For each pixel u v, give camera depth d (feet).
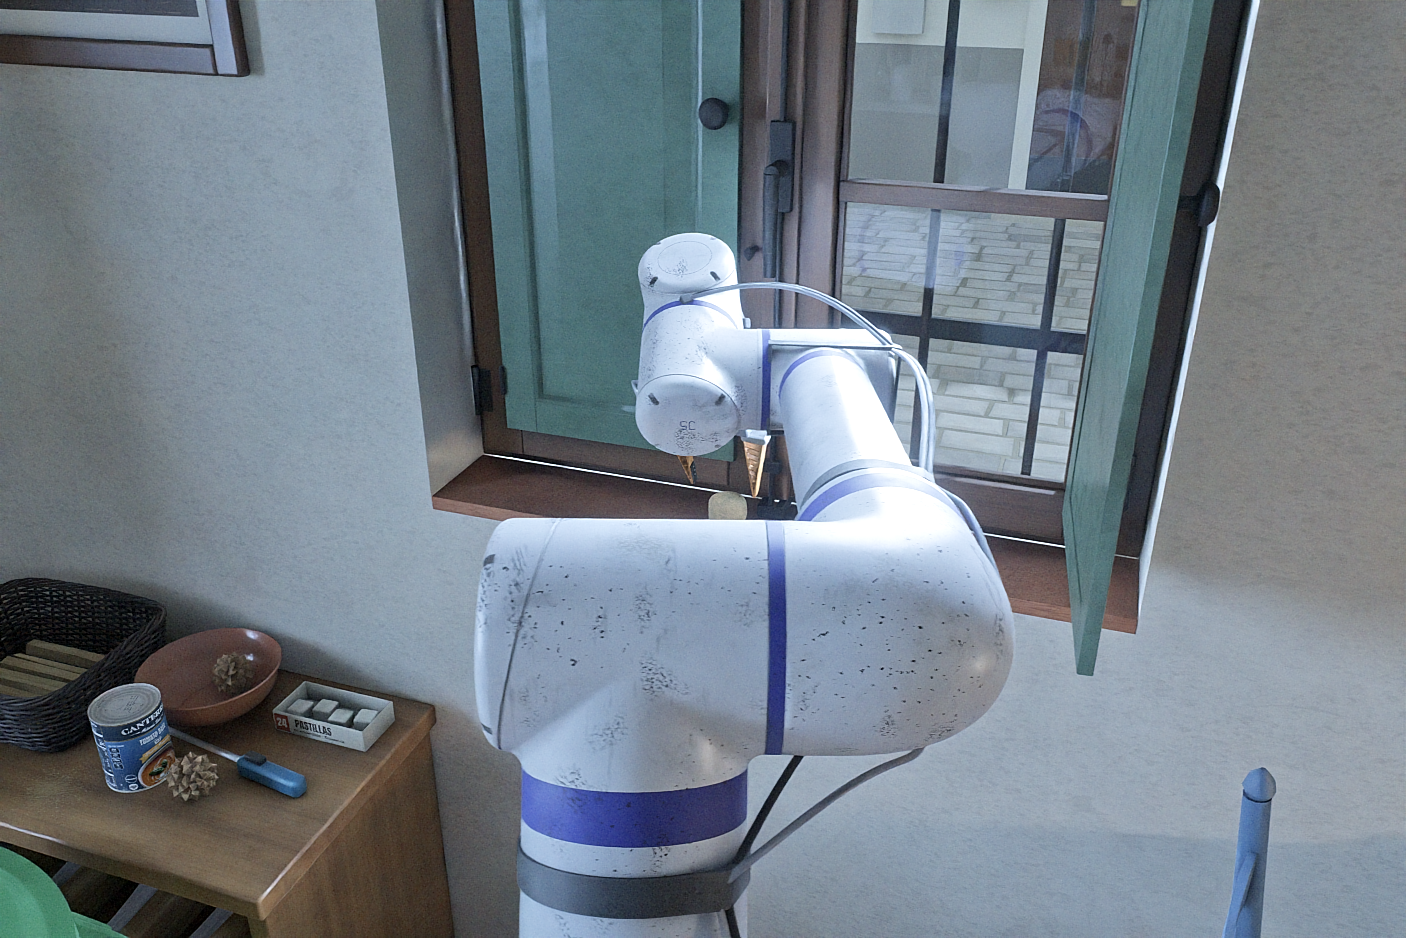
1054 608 4.349
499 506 5.045
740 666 1.796
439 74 4.720
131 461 5.687
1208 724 4.341
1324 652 4.078
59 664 5.809
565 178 4.572
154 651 5.693
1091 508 3.614
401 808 5.553
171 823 4.922
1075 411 4.393
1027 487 4.556
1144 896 4.753
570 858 1.824
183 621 6.052
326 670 5.848
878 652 1.789
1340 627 4.023
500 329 4.955
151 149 4.869
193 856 4.753
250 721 5.533
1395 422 3.694
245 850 4.782
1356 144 3.419
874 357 3.621
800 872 5.326
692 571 1.839
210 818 4.949
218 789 5.110
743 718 1.825
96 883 5.748
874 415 2.880
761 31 4.142
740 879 1.893
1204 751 4.394
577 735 1.820
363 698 5.539
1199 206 2.914
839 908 5.337
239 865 4.708
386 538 5.332
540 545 1.880
